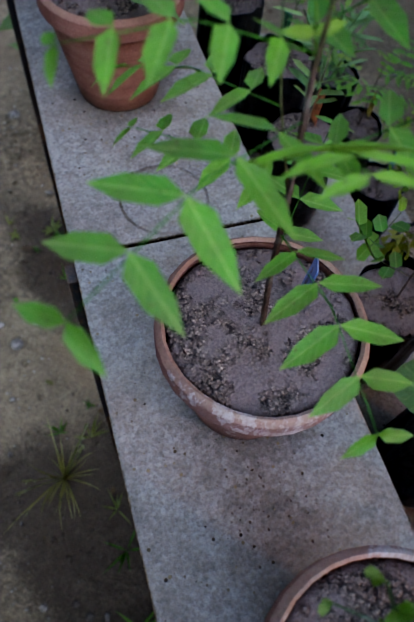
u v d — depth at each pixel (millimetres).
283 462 626
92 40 716
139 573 1370
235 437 613
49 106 860
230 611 553
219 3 254
